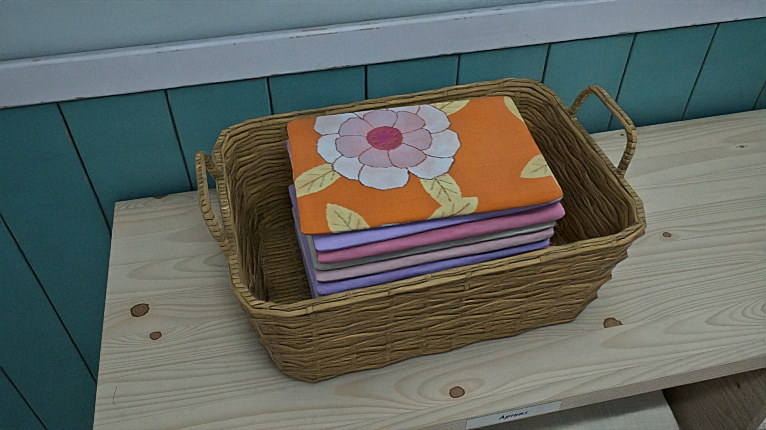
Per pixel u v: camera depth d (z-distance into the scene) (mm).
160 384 613
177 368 625
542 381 614
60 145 727
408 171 572
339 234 541
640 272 707
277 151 694
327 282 578
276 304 504
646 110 882
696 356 633
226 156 648
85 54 662
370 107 691
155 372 622
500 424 869
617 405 887
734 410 830
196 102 727
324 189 556
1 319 892
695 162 835
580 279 593
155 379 616
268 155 694
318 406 597
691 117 909
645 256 723
